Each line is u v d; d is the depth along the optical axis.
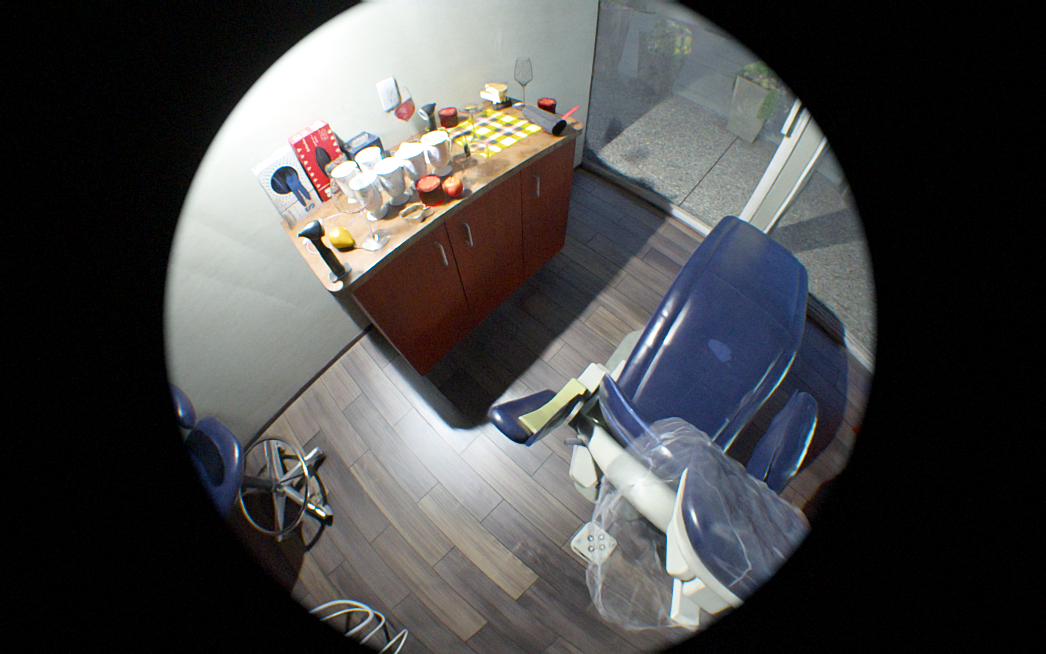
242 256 0.898
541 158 1.139
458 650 0.941
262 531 0.988
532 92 1.491
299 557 1.106
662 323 0.978
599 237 2.000
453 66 1.073
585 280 1.835
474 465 1.361
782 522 0.223
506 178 1.029
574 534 1.201
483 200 1.052
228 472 0.755
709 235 1.120
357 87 0.862
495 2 0.957
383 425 1.450
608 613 1.014
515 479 1.328
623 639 0.945
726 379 0.880
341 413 1.477
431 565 1.138
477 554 1.166
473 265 1.252
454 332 1.458
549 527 1.220
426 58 0.966
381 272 0.897
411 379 1.566
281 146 0.796
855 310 1.692
